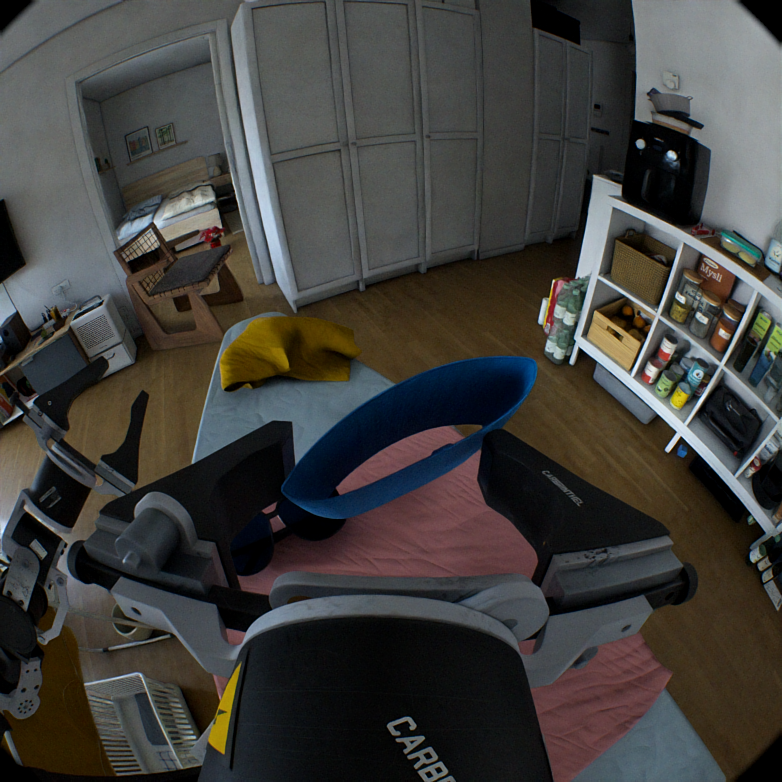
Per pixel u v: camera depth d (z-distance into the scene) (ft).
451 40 4.825
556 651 0.182
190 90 11.717
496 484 0.437
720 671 1.885
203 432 1.574
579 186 8.889
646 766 0.399
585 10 4.590
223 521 0.343
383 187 6.671
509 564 1.071
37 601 0.591
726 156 2.475
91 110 8.469
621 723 0.574
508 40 5.103
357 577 0.187
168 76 10.532
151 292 6.164
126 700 2.281
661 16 1.692
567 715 0.660
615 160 10.113
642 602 0.206
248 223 7.695
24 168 3.614
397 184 6.753
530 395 5.509
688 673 2.100
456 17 4.424
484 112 6.320
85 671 2.400
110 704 2.047
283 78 4.385
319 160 5.746
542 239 9.926
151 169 13.494
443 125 6.208
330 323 2.084
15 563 0.501
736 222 2.872
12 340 4.901
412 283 8.237
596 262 4.541
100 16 2.219
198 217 11.249
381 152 6.137
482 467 0.487
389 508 1.261
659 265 3.616
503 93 6.107
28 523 0.603
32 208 4.330
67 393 0.768
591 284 4.803
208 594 0.226
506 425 5.124
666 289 3.610
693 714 1.629
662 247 4.225
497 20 4.652
